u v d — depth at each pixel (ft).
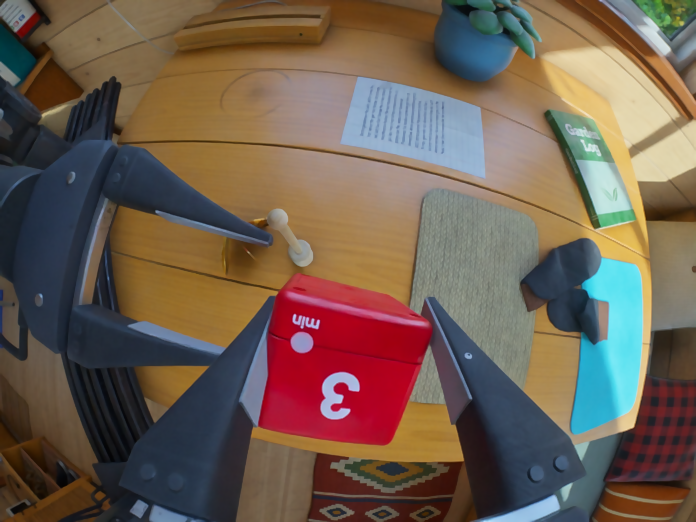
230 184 0.839
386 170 0.872
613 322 0.831
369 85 0.936
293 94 0.913
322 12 0.883
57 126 2.144
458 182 0.881
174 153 0.851
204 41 0.915
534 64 1.076
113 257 0.776
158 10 0.991
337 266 0.813
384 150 0.884
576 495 1.498
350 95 0.922
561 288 0.826
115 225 0.795
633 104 0.992
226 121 0.881
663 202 1.711
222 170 0.846
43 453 2.177
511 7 0.561
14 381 2.473
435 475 2.902
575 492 1.505
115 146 0.260
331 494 2.801
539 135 0.959
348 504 2.783
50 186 0.205
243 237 0.324
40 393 2.575
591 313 0.778
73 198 0.221
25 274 0.187
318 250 0.818
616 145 1.030
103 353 0.241
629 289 0.864
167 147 0.855
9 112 0.251
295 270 0.805
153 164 0.275
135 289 0.764
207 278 0.787
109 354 0.245
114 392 0.611
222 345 0.757
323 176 0.857
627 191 0.971
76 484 1.952
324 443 0.726
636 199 0.971
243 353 0.242
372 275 0.814
